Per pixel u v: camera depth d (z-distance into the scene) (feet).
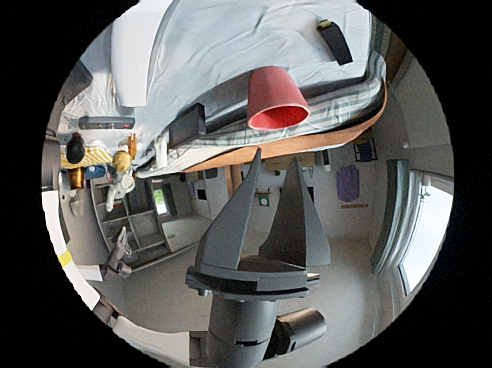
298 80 0.596
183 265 5.912
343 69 0.389
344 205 5.995
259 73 0.480
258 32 0.247
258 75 0.484
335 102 0.588
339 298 2.204
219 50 0.334
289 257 0.216
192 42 0.248
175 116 0.850
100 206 3.285
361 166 5.172
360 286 2.151
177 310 2.431
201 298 3.478
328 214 6.732
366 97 0.448
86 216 1.998
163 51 0.234
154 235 6.371
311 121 0.742
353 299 1.752
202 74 0.476
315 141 1.638
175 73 0.402
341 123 0.700
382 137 3.151
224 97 0.759
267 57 0.408
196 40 0.244
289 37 0.262
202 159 2.270
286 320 0.185
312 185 7.281
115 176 1.274
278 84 0.443
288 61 0.429
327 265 4.457
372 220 4.715
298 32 0.223
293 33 0.234
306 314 0.200
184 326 1.656
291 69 0.494
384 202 3.407
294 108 0.645
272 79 0.450
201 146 1.131
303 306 2.570
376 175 4.467
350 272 3.258
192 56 0.329
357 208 5.474
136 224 5.684
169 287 3.775
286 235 0.252
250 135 0.919
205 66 0.421
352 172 5.463
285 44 0.310
